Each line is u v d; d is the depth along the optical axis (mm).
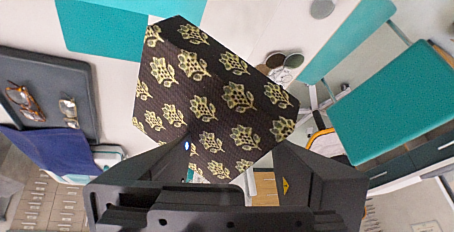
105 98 412
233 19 295
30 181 1994
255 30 315
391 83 590
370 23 629
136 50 322
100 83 374
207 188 69
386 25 1186
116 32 290
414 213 2675
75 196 2104
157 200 62
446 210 2305
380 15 604
